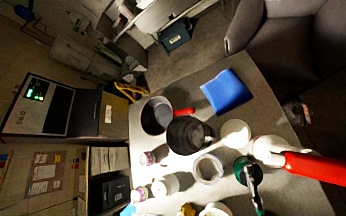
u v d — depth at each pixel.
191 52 1.675
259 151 0.221
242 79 0.378
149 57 2.261
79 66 1.723
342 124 0.632
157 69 2.003
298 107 0.510
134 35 1.932
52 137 0.974
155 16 1.188
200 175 0.351
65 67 1.739
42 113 0.958
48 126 0.969
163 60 1.983
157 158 0.494
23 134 0.786
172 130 0.297
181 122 0.313
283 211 0.226
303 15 0.585
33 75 0.961
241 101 0.348
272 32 0.665
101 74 2.059
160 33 1.713
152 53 2.244
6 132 0.701
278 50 0.631
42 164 1.117
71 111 1.206
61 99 1.160
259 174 0.214
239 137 0.278
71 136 1.102
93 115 1.314
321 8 0.480
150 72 2.091
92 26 1.587
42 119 0.944
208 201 0.333
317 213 0.192
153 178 0.459
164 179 0.387
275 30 0.656
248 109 0.345
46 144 1.226
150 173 0.493
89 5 1.310
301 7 0.550
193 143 0.417
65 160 1.345
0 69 1.010
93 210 1.264
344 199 0.540
